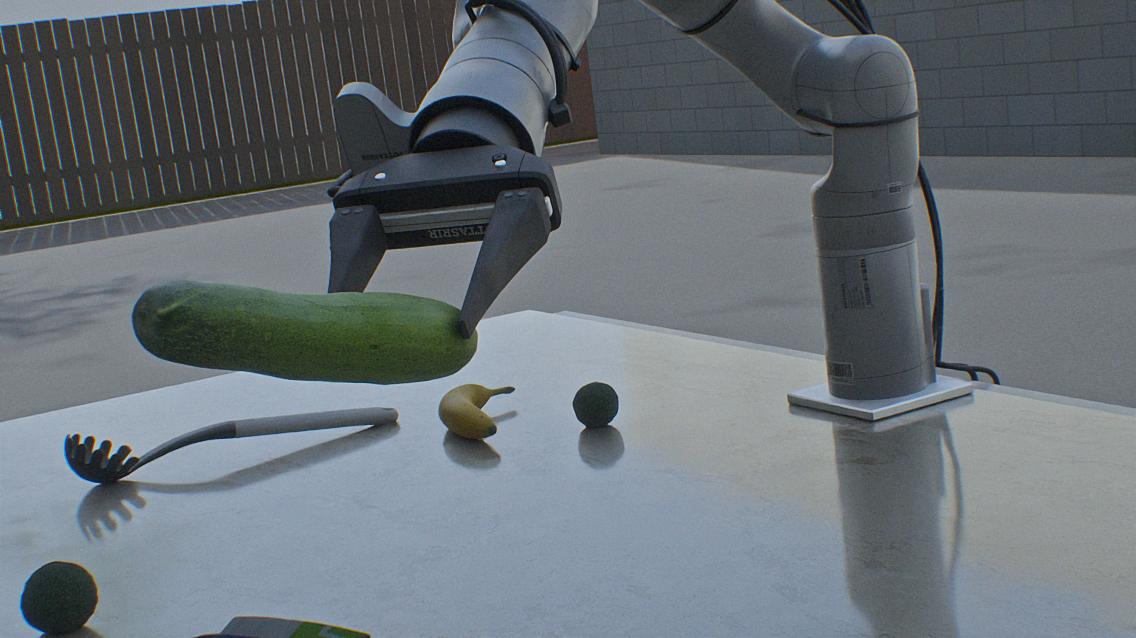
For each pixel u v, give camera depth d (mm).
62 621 1083
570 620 1002
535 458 1409
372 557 1181
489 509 1268
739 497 1219
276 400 1804
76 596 1087
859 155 1382
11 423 1858
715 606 996
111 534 1331
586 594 1046
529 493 1300
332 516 1304
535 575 1096
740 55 1391
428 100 879
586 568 1098
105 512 1405
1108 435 1264
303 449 1550
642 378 1683
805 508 1171
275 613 1084
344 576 1145
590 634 974
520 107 876
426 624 1027
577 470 1352
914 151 1411
